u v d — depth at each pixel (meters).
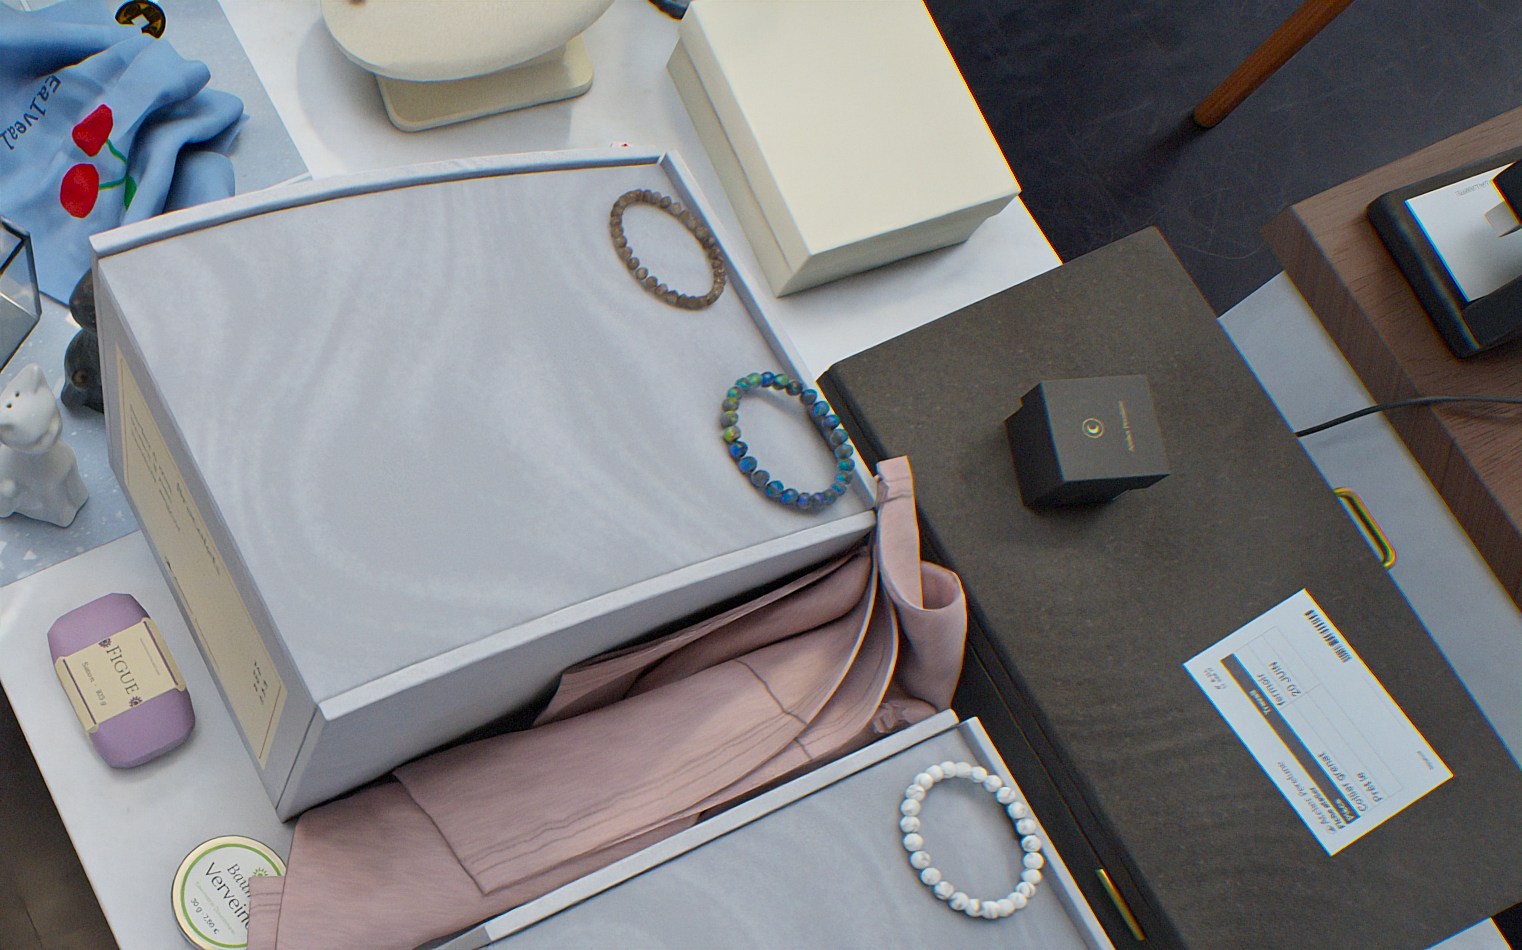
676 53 0.798
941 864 0.606
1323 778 0.636
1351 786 0.636
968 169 0.747
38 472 0.692
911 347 0.681
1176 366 0.681
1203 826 0.631
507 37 0.717
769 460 0.634
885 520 0.639
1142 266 0.693
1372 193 1.008
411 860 0.674
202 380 0.549
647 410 0.612
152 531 0.707
